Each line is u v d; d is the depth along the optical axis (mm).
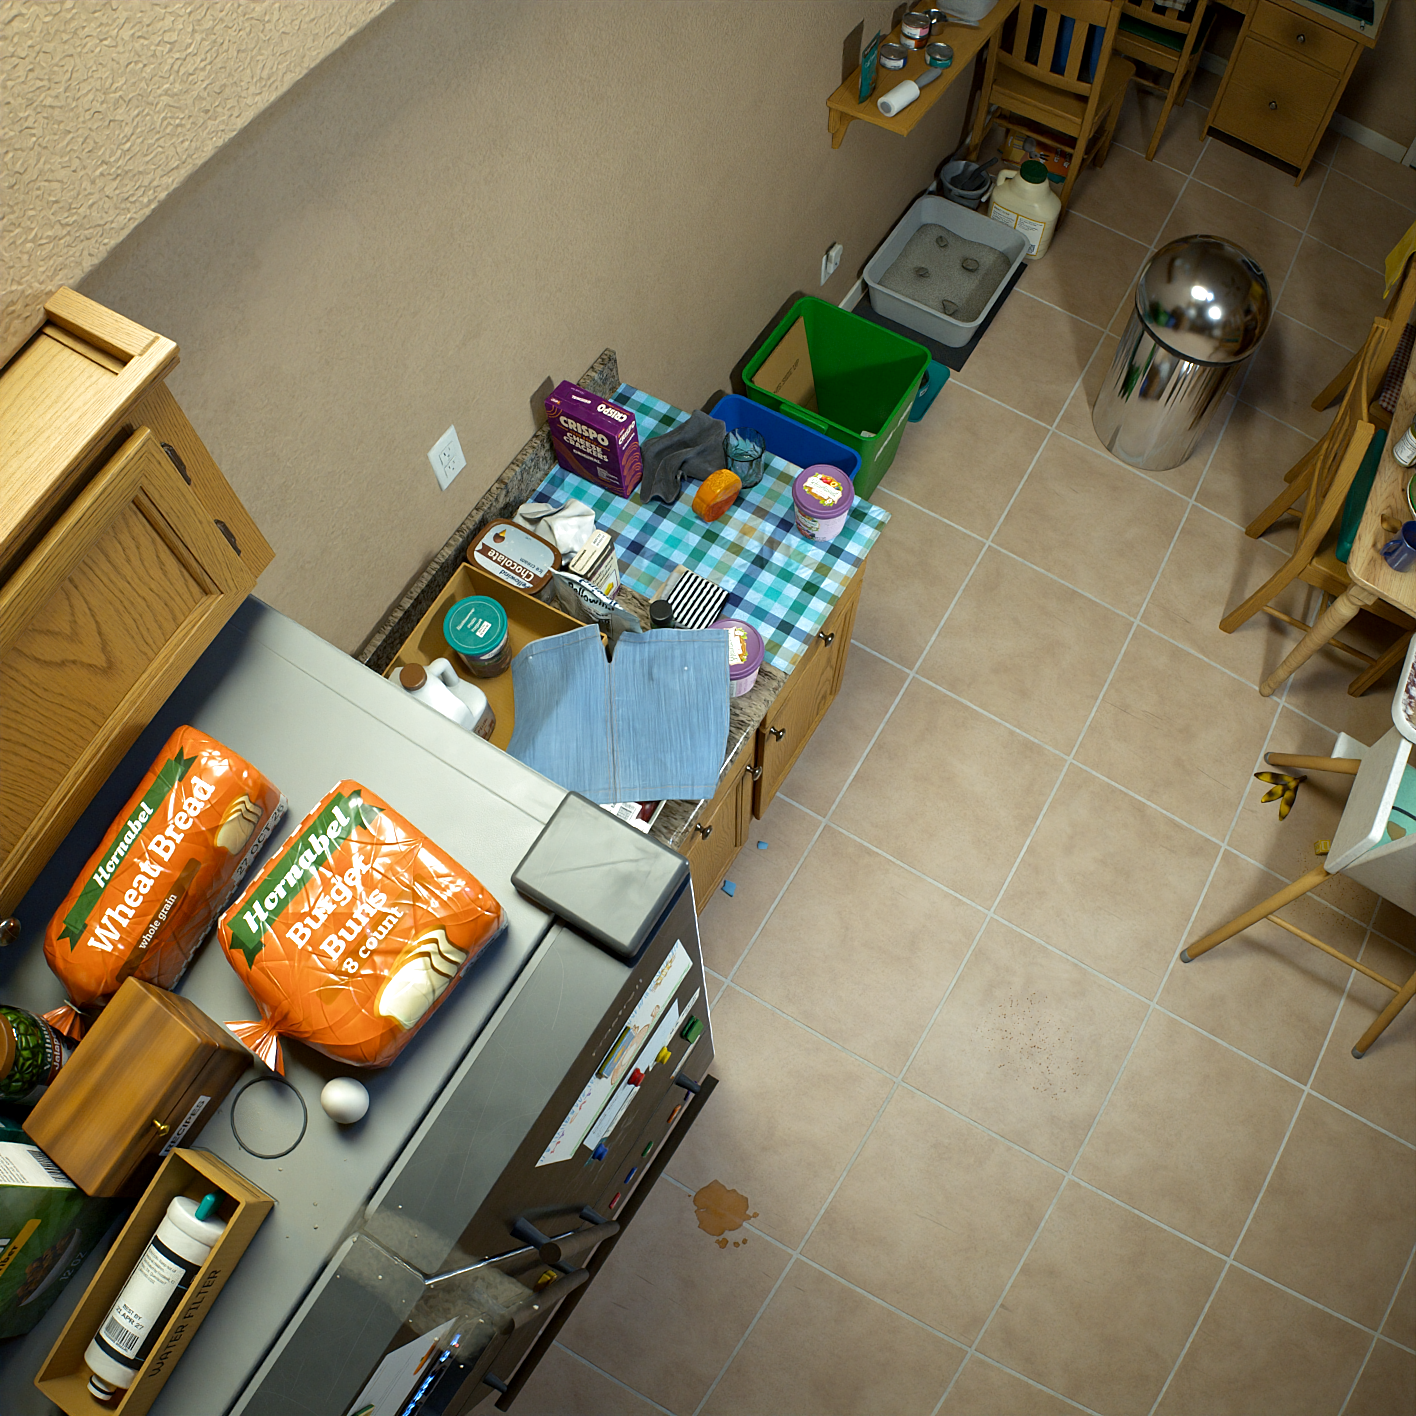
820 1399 2373
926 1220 2535
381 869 990
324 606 1826
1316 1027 2680
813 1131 2624
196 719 1152
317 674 1170
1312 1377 2331
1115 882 2848
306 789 1120
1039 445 3373
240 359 1358
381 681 1166
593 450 2123
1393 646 2798
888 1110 2640
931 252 3616
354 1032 942
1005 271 3576
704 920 2830
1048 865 2870
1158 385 3007
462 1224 962
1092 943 2788
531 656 1961
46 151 785
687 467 2232
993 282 3566
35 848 962
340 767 1129
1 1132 886
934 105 3301
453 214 1592
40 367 875
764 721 2212
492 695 2072
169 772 997
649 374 2513
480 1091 1010
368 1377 911
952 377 3475
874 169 3126
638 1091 1595
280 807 1076
